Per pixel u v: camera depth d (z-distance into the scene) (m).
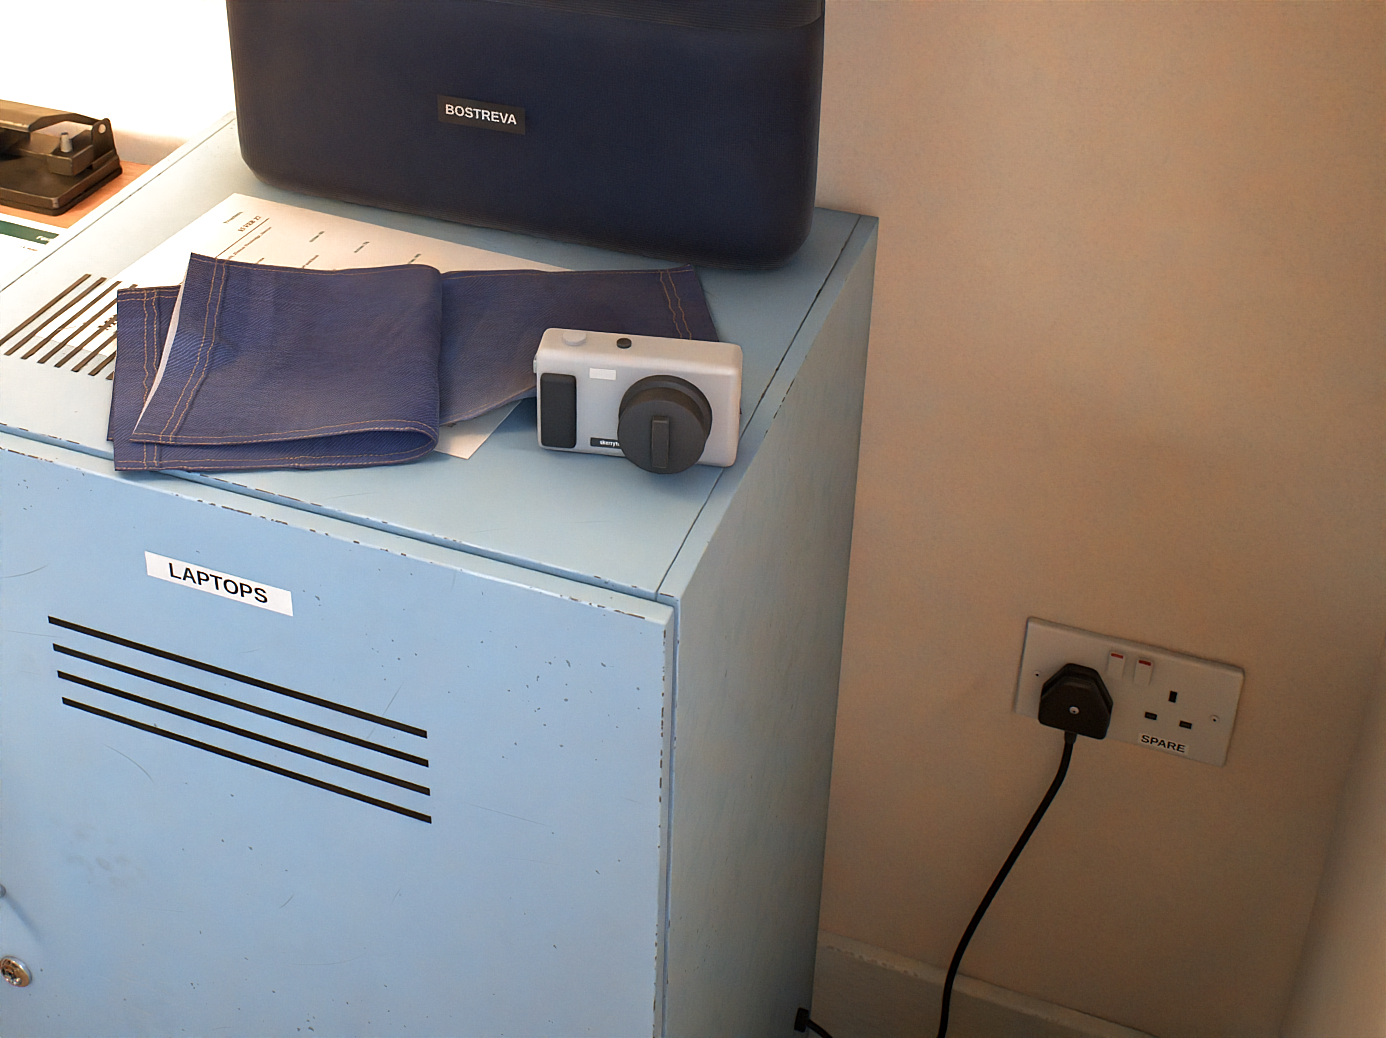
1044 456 1.214
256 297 1.055
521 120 1.098
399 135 1.150
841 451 1.180
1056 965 1.403
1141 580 1.224
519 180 1.127
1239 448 1.153
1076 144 1.111
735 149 1.051
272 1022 1.086
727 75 1.033
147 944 1.107
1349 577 1.159
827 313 1.057
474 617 0.867
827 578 1.213
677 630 0.836
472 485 0.911
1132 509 1.204
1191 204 1.097
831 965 1.481
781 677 1.111
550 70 1.079
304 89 1.163
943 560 1.285
